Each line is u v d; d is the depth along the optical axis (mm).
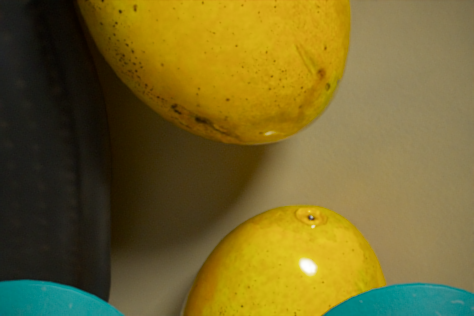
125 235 366
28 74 320
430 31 315
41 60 319
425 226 343
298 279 304
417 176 336
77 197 333
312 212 317
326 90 283
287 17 267
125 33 271
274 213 316
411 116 327
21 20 317
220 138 288
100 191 329
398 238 346
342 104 330
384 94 326
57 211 338
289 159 341
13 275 357
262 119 279
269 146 341
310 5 270
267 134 285
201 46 266
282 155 341
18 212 342
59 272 354
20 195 338
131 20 268
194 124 284
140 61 273
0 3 316
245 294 307
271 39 267
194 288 326
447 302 149
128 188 357
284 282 304
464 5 309
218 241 360
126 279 373
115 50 276
